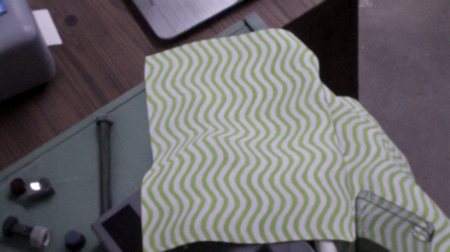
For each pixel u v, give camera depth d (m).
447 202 1.992
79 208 1.122
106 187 1.119
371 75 2.164
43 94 1.353
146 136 1.159
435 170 2.030
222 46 1.208
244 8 1.382
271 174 1.068
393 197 1.067
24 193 1.141
